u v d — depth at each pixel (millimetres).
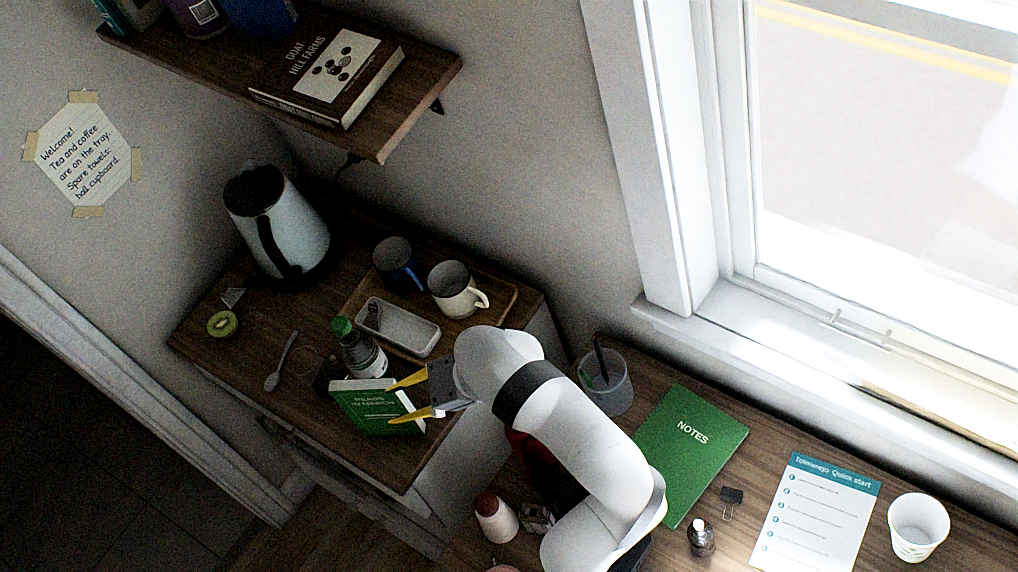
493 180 1661
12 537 2825
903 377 1473
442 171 1755
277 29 1480
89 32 1661
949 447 1406
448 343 1849
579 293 1825
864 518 1571
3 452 2984
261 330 1973
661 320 1616
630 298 1711
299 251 1938
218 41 1532
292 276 1887
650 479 1208
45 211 1726
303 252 1945
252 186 1864
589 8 1119
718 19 1168
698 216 1450
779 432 1675
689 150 1329
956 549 1520
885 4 1009
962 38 987
